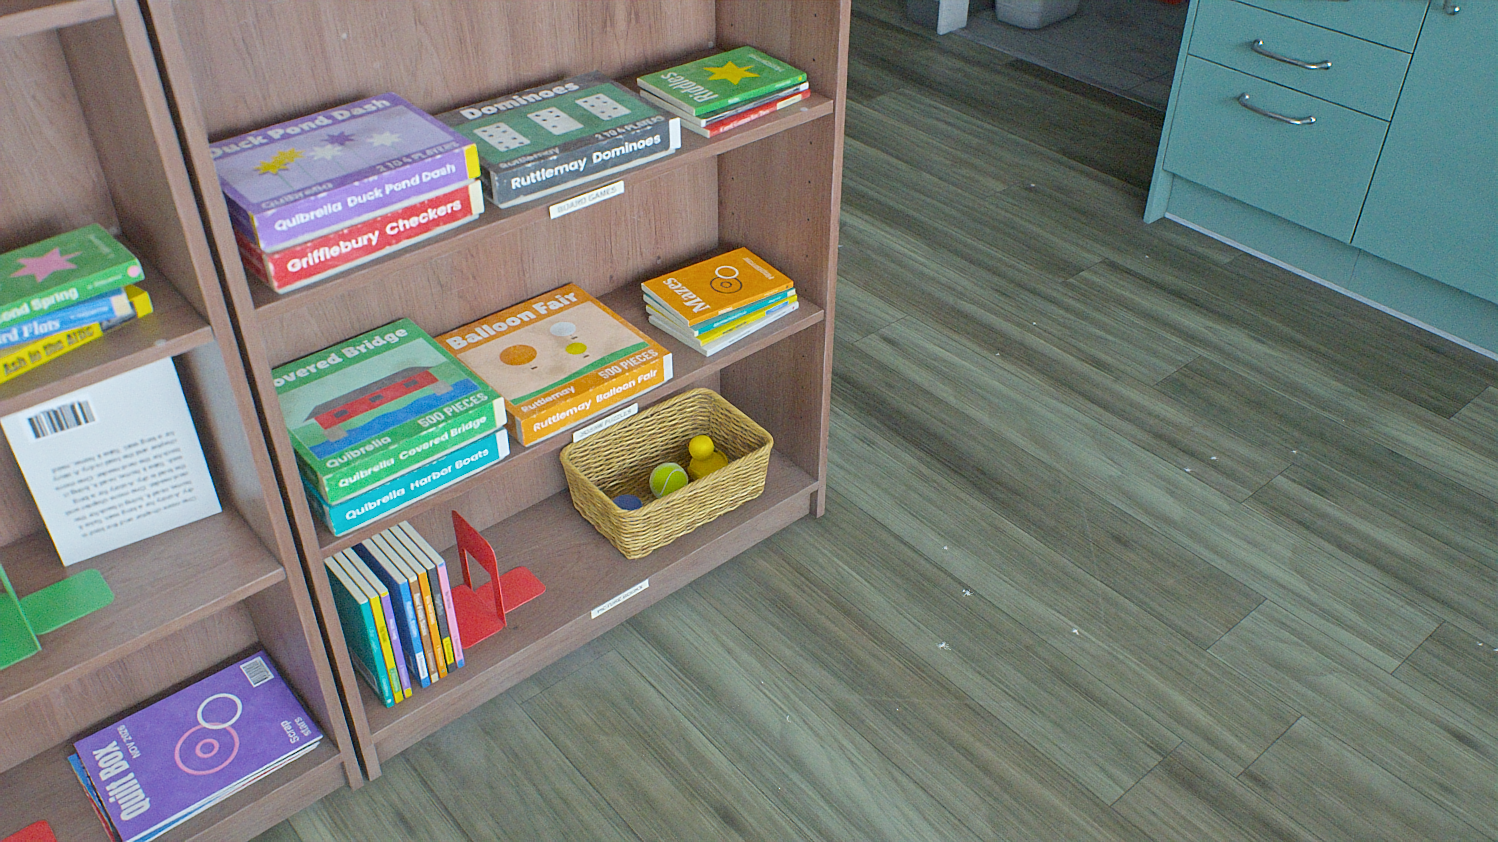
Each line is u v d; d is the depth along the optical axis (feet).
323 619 5.422
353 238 4.701
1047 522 7.540
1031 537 7.436
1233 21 9.160
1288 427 8.272
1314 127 9.010
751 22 6.225
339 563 5.831
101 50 4.098
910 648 6.750
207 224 4.306
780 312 6.614
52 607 4.970
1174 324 9.236
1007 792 6.031
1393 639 6.808
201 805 5.586
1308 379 8.697
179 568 5.150
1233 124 9.484
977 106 12.262
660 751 6.216
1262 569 7.229
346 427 5.335
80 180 4.783
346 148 4.830
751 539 7.336
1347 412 8.401
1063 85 12.666
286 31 5.029
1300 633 6.841
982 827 5.879
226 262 4.355
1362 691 6.524
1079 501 7.690
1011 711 6.416
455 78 5.620
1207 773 6.120
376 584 5.719
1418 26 8.202
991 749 6.230
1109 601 7.027
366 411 5.423
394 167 4.704
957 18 13.789
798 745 6.247
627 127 5.365
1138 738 6.284
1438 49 8.164
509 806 5.964
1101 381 8.674
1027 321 9.264
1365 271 9.375
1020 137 11.717
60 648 4.808
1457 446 8.119
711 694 6.500
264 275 4.601
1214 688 6.537
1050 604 7.008
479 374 5.932
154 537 5.295
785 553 7.325
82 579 5.092
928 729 6.326
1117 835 5.846
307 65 5.150
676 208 6.870
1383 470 7.928
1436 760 6.183
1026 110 12.191
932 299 9.499
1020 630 6.854
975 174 11.123
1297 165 9.223
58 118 4.631
